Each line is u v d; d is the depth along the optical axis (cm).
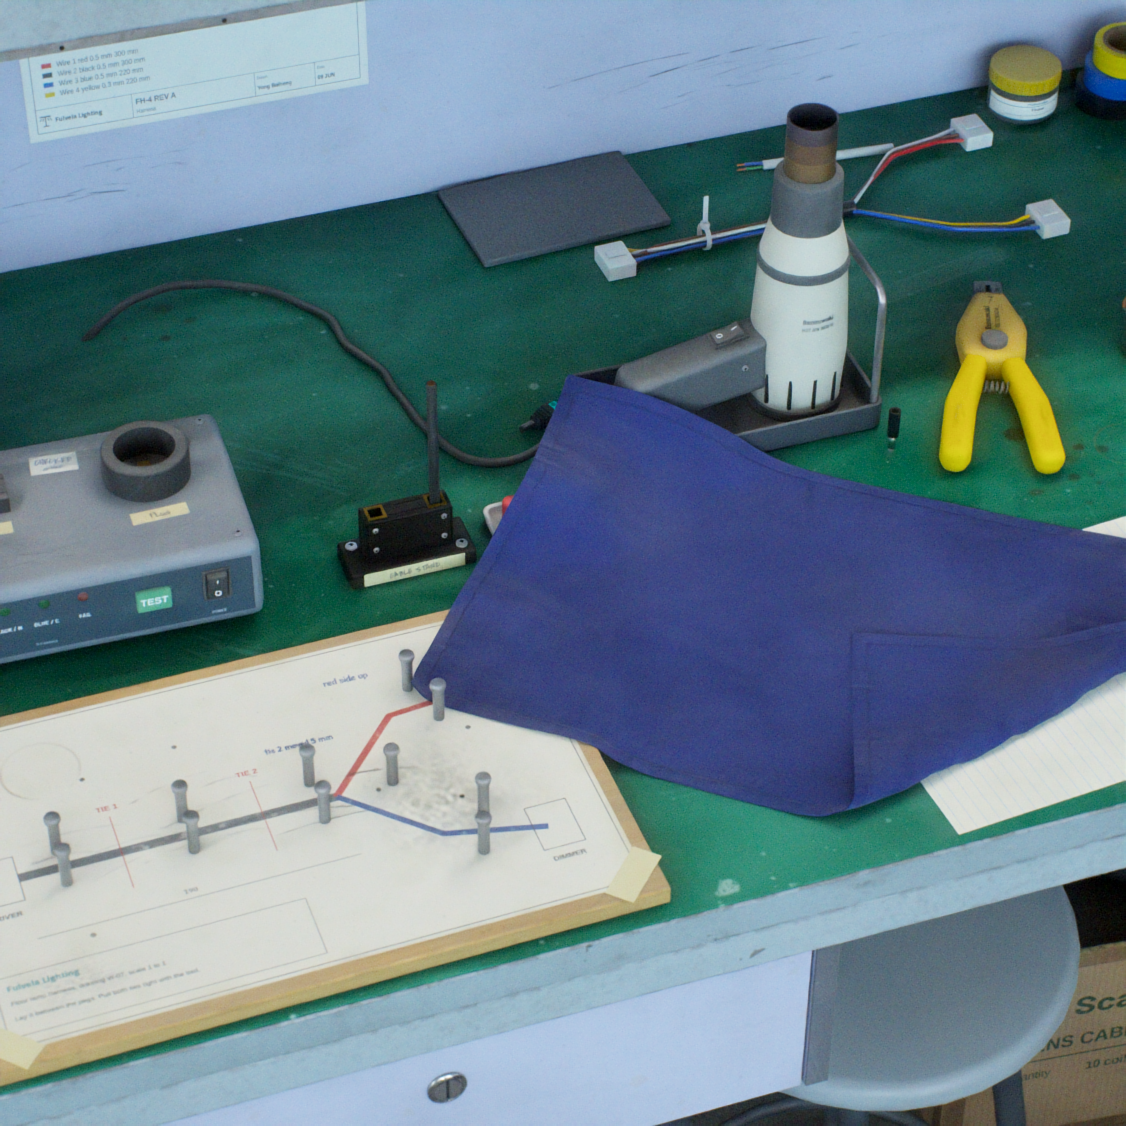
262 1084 168.1
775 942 175.7
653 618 190.4
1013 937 208.1
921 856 175.3
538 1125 179.9
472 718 181.9
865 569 194.2
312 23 214.5
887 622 190.3
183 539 185.4
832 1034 201.4
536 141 227.5
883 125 234.2
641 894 171.1
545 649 186.5
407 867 172.5
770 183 228.0
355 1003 166.6
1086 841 179.5
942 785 179.5
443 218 224.3
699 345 202.3
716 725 183.1
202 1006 164.7
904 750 180.3
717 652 188.1
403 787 177.4
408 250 221.1
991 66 233.3
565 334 213.4
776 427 202.1
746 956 175.6
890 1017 202.5
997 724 182.1
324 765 178.8
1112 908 277.0
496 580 191.7
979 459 203.0
